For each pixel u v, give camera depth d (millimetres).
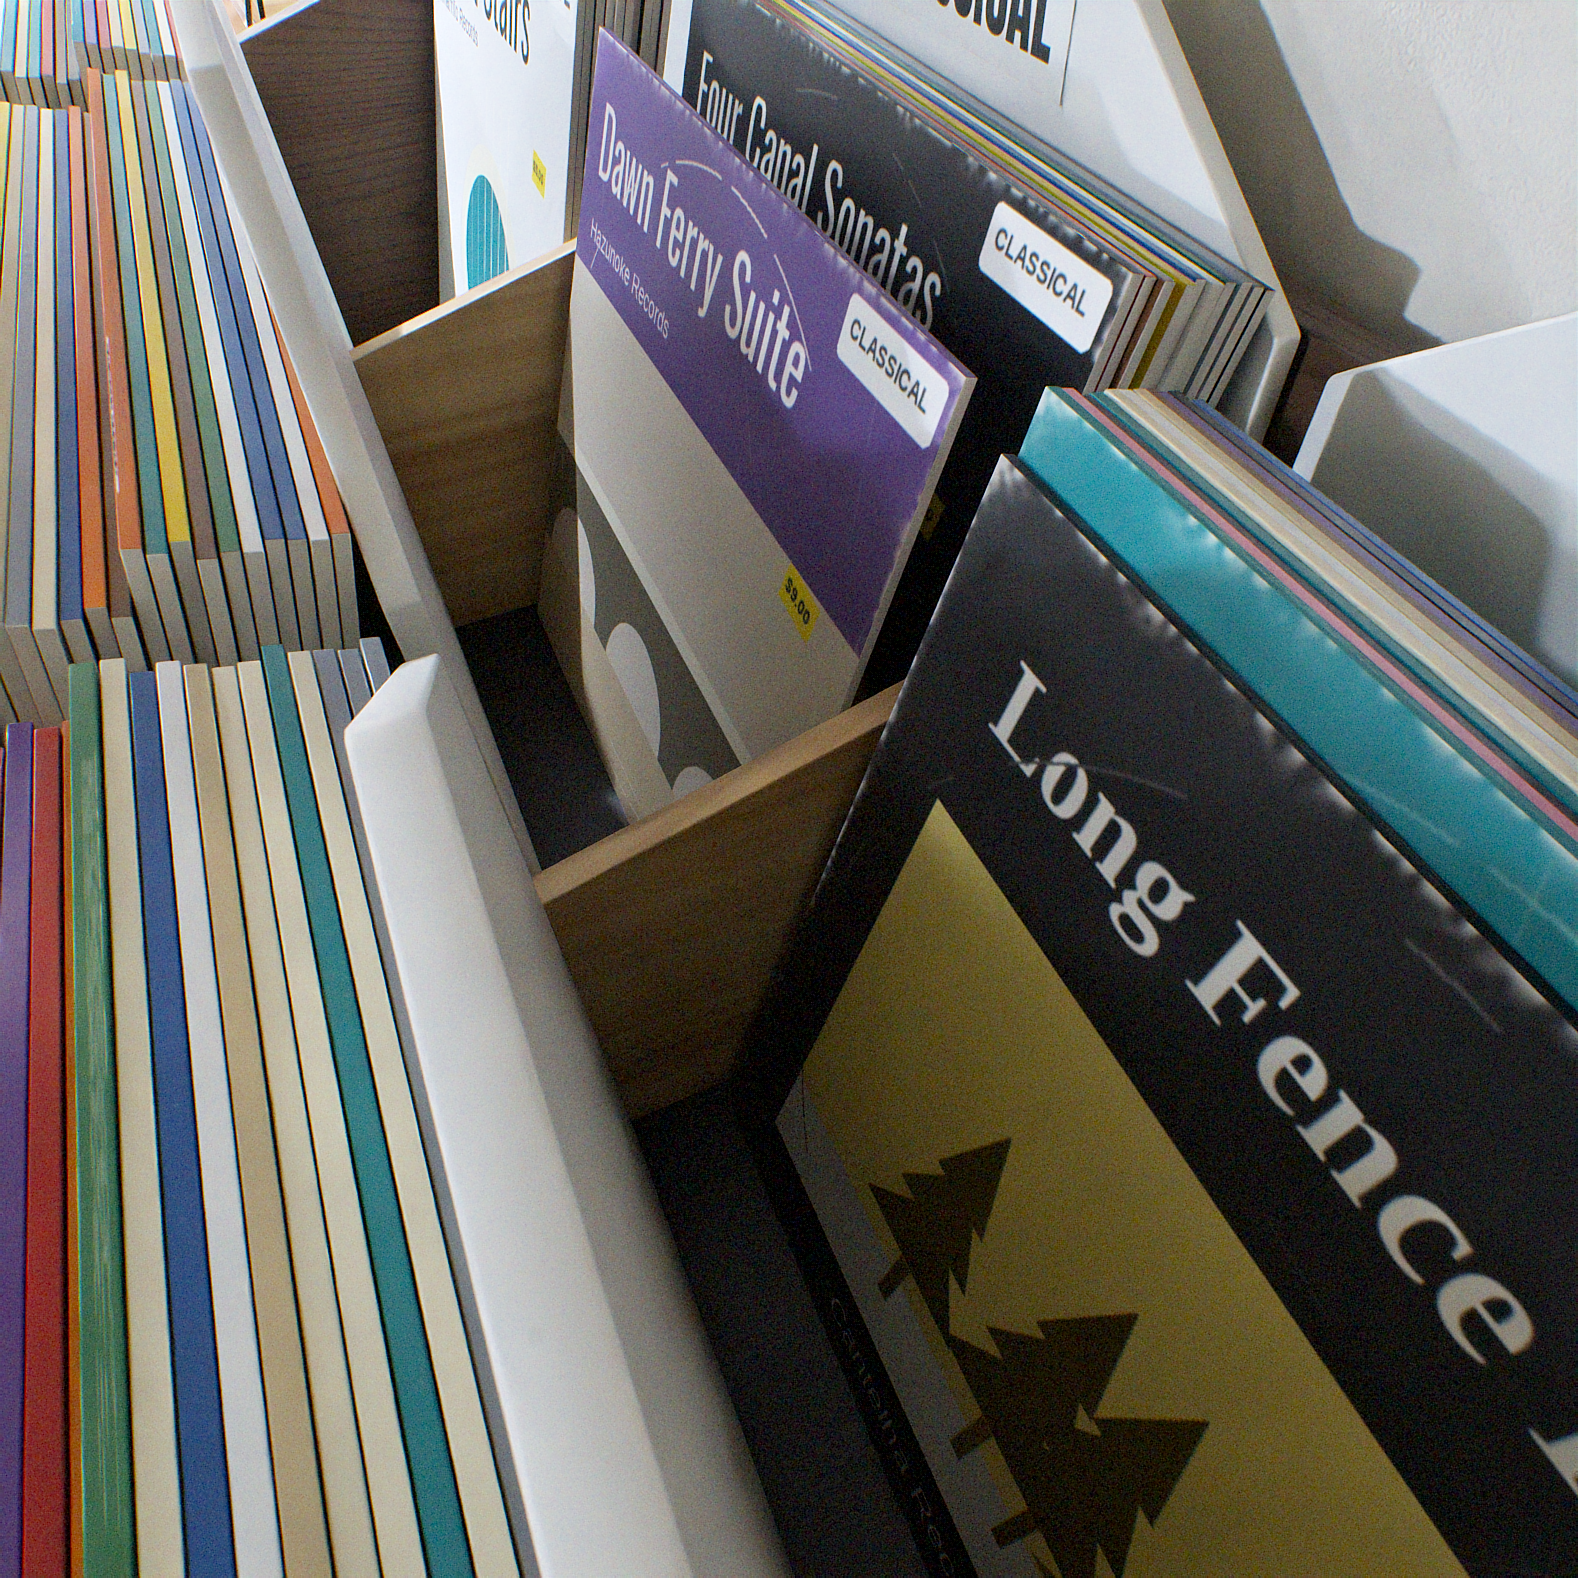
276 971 159
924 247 342
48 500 240
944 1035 304
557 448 583
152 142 373
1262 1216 212
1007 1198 288
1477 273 286
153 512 226
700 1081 459
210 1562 110
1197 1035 220
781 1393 393
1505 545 256
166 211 329
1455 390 254
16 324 289
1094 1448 269
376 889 172
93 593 222
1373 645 191
